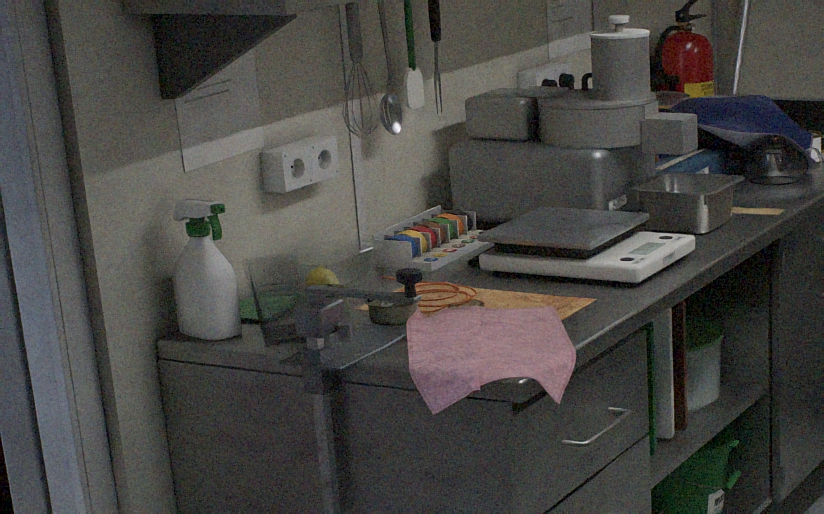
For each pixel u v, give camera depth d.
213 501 2.760
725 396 3.405
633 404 2.830
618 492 2.819
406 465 2.557
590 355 2.600
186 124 2.710
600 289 2.860
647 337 3.015
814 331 3.606
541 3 3.687
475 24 3.455
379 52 3.165
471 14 3.437
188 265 2.655
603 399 2.724
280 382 2.614
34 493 2.720
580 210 3.103
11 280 2.600
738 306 3.432
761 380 3.464
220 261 2.653
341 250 3.134
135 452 2.700
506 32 3.569
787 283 3.422
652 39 4.205
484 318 2.715
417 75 3.202
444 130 3.400
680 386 3.178
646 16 4.159
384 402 2.536
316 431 2.571
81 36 2.484
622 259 2.884
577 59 3.867
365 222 3.186
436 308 2.790
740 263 3.399
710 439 3.405
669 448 3.145
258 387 2.637
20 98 2.429
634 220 3.012
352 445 2.591
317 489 2.652
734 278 3.416
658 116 3.200
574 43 3.842
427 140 3.348
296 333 2.518
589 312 2.732
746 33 4.414
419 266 3.031
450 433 2.501
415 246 3.052
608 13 3.976
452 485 2.531
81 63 2.491
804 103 4.349
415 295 2.434
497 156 3.245
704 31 4.482
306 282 2.932
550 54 3.746
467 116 3.316
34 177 2.469
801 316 3.521
